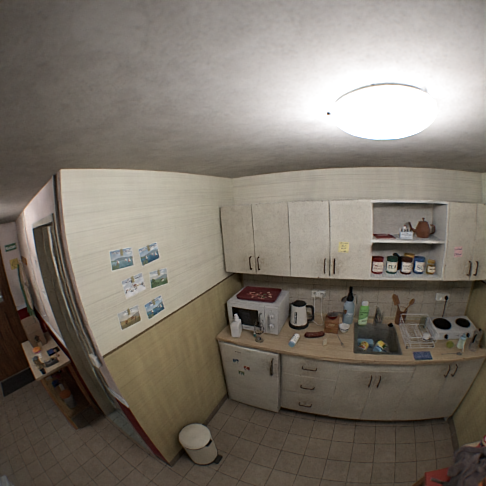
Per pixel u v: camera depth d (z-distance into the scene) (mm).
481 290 1061
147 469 1007
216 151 925
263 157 1143
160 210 1231
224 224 1793
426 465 657
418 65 210
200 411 1521
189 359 1454
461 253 1021
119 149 648
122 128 479
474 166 862
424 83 259
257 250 1713
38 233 1160
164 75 290
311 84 362
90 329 803
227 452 1275
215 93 393
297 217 1521
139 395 998
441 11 71
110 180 902
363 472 864
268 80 351
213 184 1737
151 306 1164
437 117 396
